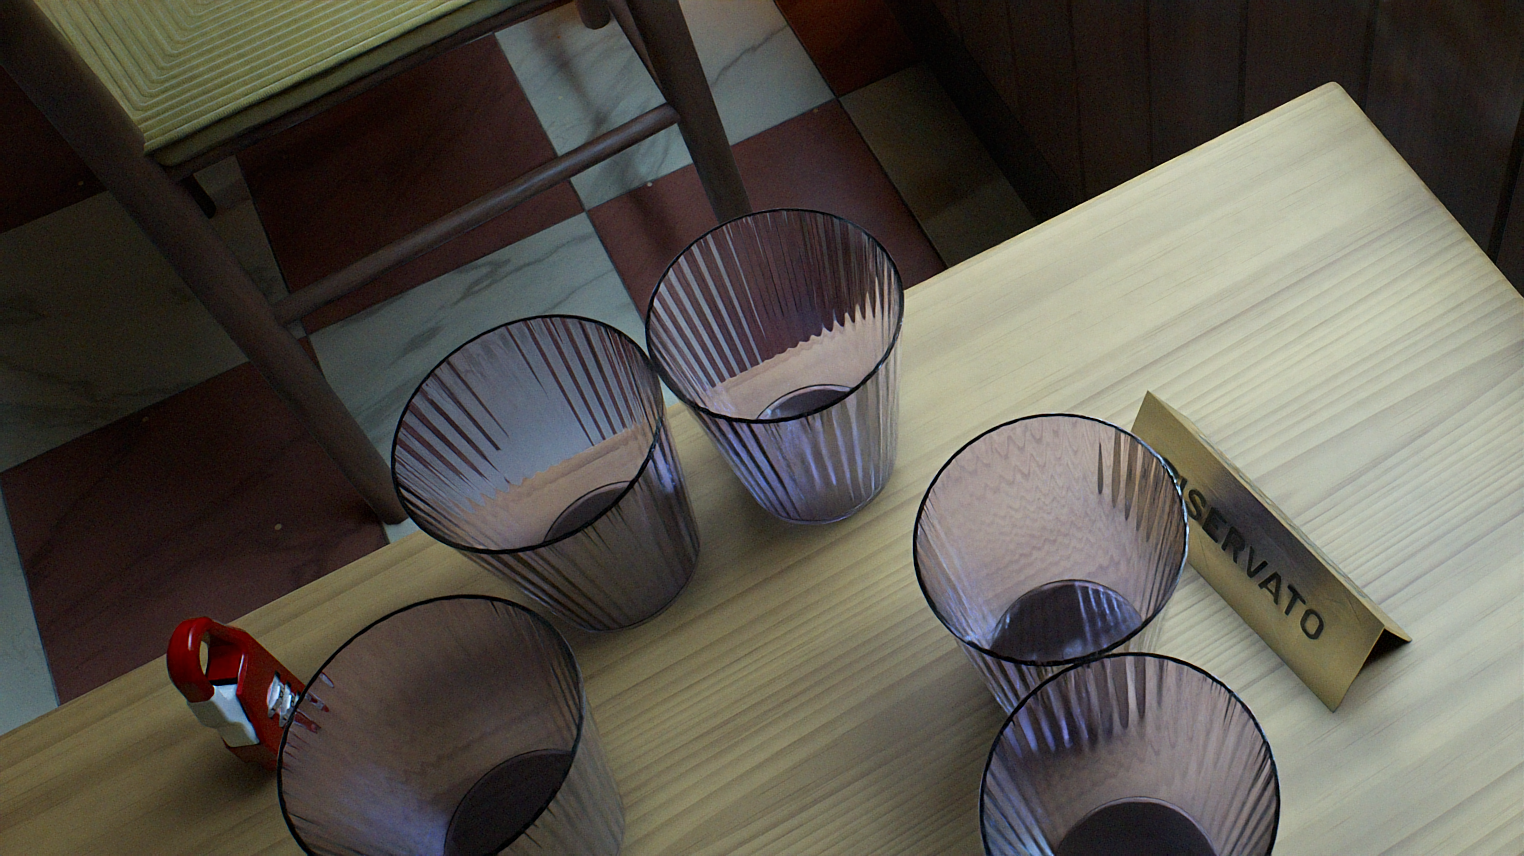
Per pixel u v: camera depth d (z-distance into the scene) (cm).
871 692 62.8
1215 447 67.4
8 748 61.2
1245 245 74.1
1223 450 68.6
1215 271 73.4
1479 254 74.1
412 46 118.5
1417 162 89.4
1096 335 71.5
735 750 61.5
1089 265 73.4
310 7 118.3
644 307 158.5
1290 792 61.0
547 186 134.2
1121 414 69.4
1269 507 63.3
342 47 116.1
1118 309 72.2
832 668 63.3
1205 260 73.7
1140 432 65.7
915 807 60.5
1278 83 100.6
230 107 112.9
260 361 127.3
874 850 59.6
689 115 138.1
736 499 67.0
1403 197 75.7
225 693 57.3
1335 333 71.7
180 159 113.2
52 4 117.8
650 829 59.9
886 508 66.9
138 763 60.9
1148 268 73.4
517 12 122.6
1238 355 71.0
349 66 116.6
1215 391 70.1
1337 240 74.4
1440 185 88.3
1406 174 76.4
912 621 64.3
